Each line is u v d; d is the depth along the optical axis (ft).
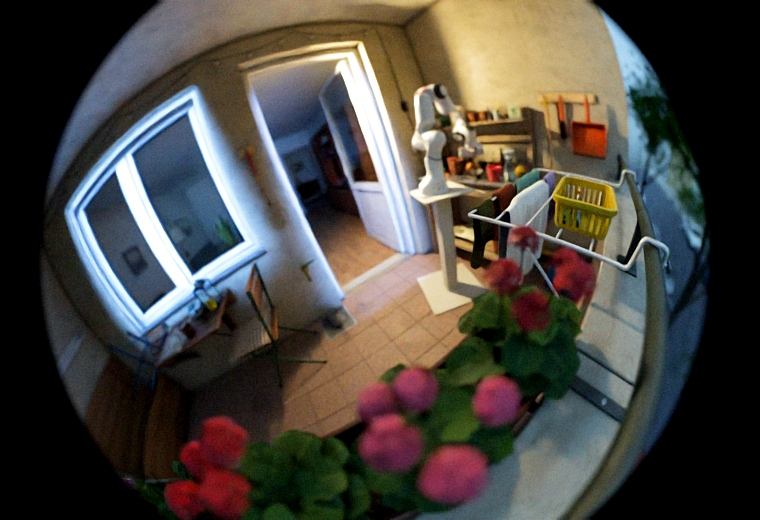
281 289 4.953
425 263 6.704
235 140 3.157
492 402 0.367
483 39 2.327
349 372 4.117
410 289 5.878
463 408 0.549
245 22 1.545
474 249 1.795
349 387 3.784
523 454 0.393
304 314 5.567
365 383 3.783
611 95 0.973
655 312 0.192
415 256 7.236
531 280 4.462
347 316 5.704
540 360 0.535
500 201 1.669
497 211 1.814
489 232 1.736
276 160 4.059
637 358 0.328
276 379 4.324
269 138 3.762
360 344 4.731
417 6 2.389
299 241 4.780
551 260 0.584
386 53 3.733
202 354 4.175
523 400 0.745
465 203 6.315
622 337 0.473
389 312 5.368
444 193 3.687
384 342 4.582
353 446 0.666
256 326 3.939
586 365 0.527
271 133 12.131
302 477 0.410
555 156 2.904
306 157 22.745
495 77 2.896
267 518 0.213
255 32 2.026
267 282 4.691
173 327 3.377
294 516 0.251
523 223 1.633
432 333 4.372
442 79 4.073
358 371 4.085
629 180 0.823
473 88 3.573
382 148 5.371
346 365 4.302
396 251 7.932
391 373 0.902
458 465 0.230
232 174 3.413
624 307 0.571
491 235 1.760
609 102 1.105
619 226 1.031
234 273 4.161
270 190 3.993
